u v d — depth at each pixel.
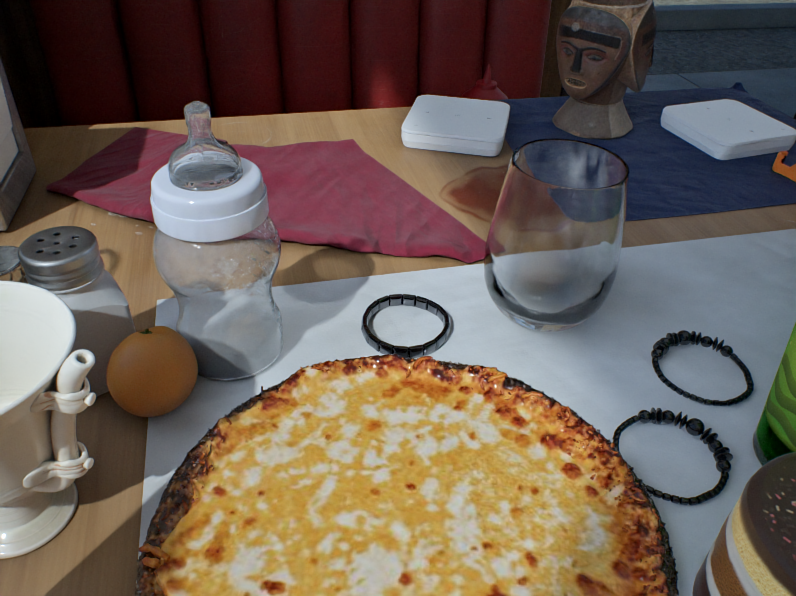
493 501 0.338
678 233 0.579
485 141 0.677
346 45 1.269
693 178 0.664
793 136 0.712
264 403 0.382
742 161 0.700
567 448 0.366
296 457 0.356
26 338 0.313
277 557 0.309
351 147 0.687
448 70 1.329
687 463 0.374
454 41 1.302
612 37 0.661
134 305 0.471
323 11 1.217
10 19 1.207
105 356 0.388
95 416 0.387
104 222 0.559
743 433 0.393
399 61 1.297
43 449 0.287
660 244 0.561
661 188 0.644
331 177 0.635
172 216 0.344
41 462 0.289
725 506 0.351
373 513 0.330
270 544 0.314
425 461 0.356
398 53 1.289
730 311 0.489
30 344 0.313
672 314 0.484
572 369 0.433
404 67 1.307
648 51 0.686
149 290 0.486
